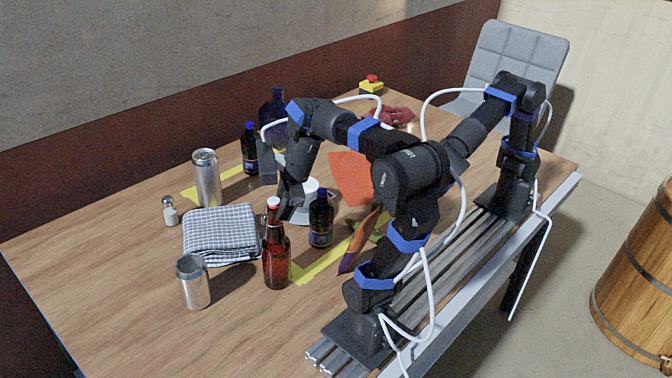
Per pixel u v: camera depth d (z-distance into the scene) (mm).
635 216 2466
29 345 1372
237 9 1381
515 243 1182
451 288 1035
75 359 872
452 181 834
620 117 2451
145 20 1193
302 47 1649
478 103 2431
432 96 889
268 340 923
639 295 1671
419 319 962
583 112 2573
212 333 931
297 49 1636
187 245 1036
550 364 1729
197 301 951
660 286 1593
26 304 1305
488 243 1129
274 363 882
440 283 1020
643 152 2444
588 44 2408
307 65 1710
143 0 1166
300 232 1182
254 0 1411
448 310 1003
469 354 1753
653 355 1703
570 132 2671
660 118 2321
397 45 2074
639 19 2205
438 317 987
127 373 853
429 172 612
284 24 1541
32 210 1198
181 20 1266
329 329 906
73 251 1098
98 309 966
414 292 997
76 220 1187
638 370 1719
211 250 1037
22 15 989
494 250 1154
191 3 1265
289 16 1541
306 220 1191
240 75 1502
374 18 1871
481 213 1230
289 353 901
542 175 1432
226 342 915
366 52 1933
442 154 621
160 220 1199
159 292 1009
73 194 1263
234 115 1560
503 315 1907
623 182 2582
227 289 1024
